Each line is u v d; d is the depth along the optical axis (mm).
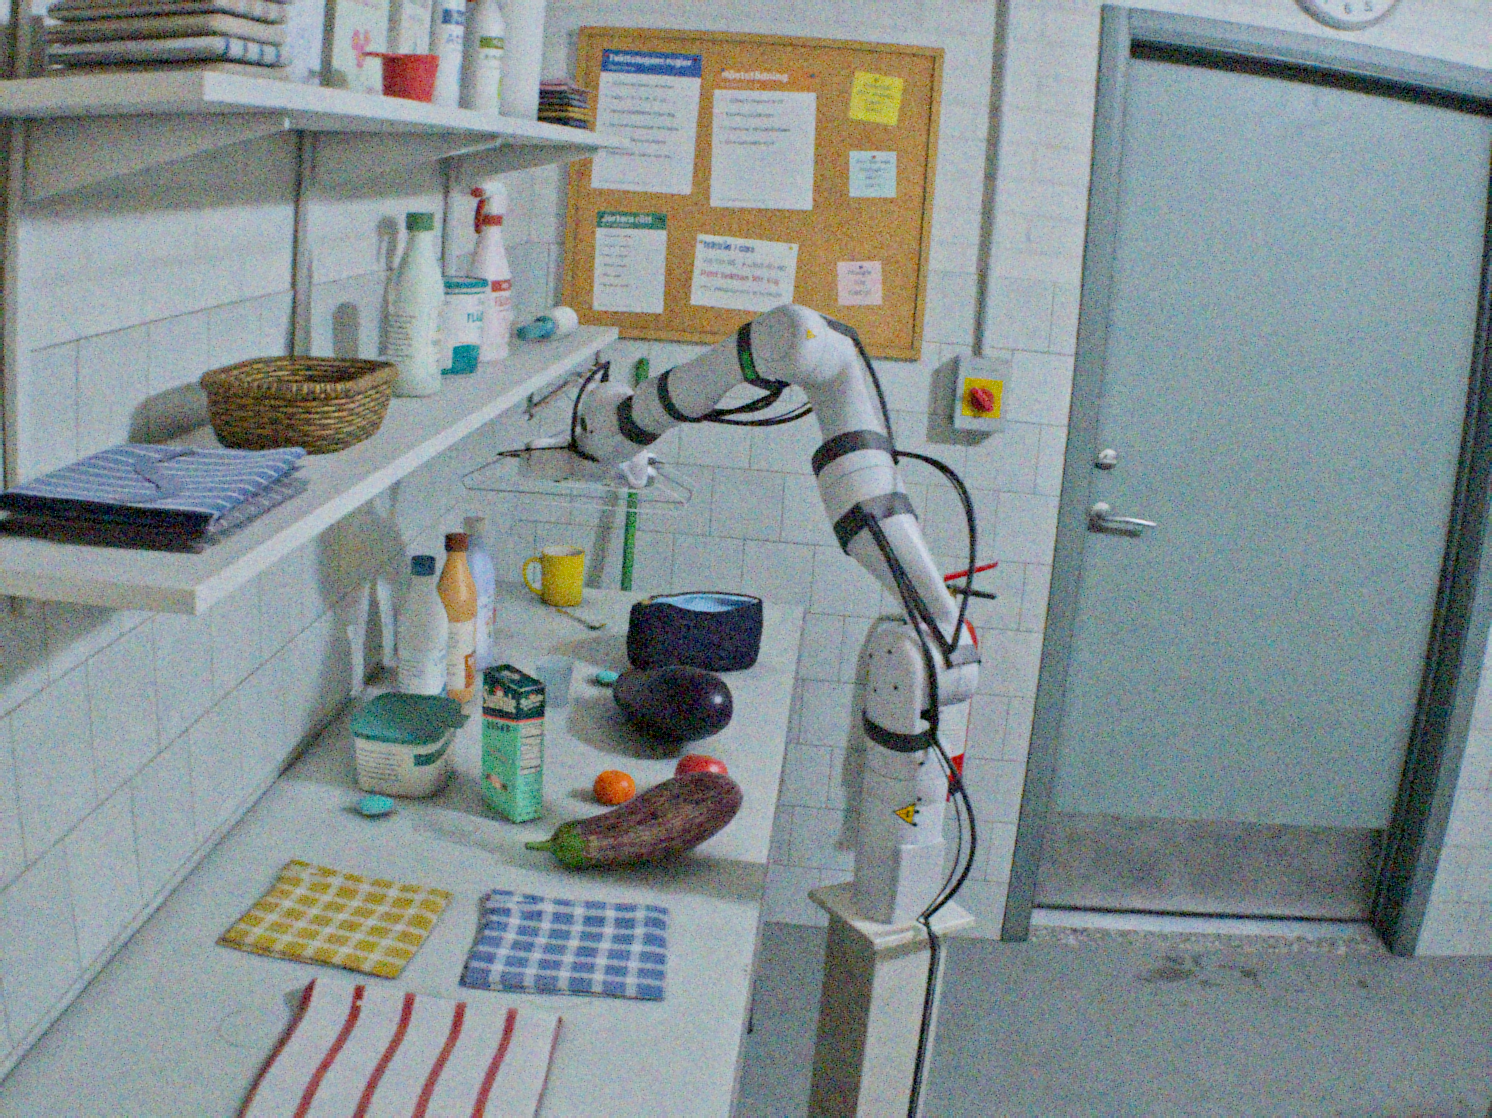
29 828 1236
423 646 2046
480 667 2370
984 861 3435
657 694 2059
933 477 3228
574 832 1704
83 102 890
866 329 3149
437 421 1637
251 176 1637
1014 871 3427
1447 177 3138
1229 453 3341
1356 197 3172
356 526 2167
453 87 1821
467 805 1871
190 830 1618
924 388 3183
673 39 3028
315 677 2034
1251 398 3306
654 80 3052
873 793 1639
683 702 2022
